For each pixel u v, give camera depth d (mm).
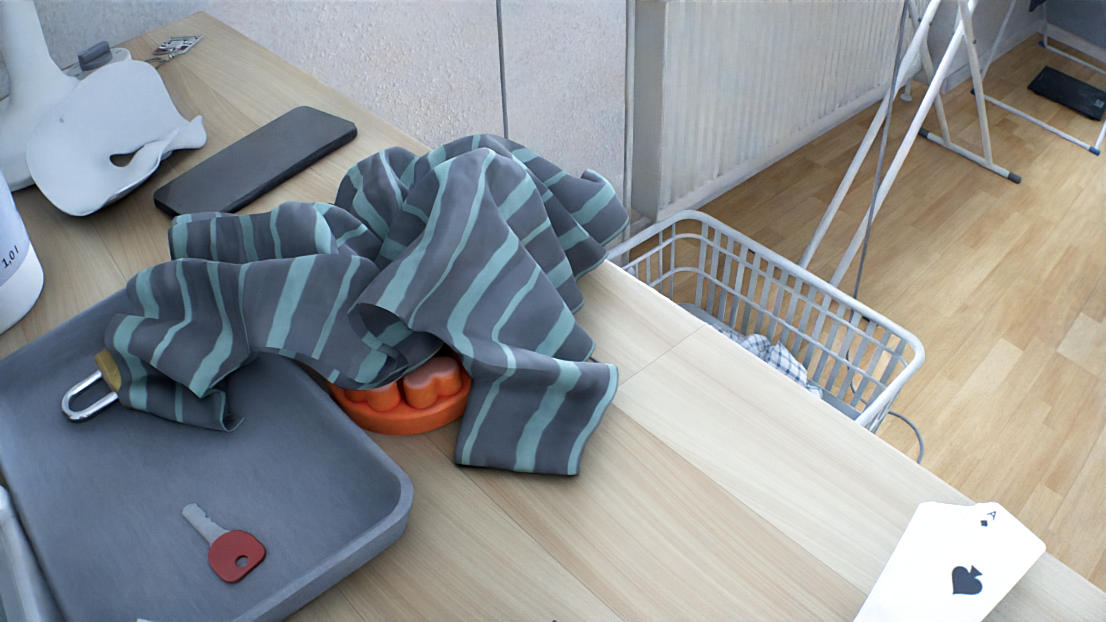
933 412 1547
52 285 486
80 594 306
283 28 985
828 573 323
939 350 1678
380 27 1085
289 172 563
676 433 386
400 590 325
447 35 1170
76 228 536
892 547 330
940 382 1607
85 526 338
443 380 384
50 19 764
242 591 317
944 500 346
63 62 800
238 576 320
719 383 409
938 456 1462
